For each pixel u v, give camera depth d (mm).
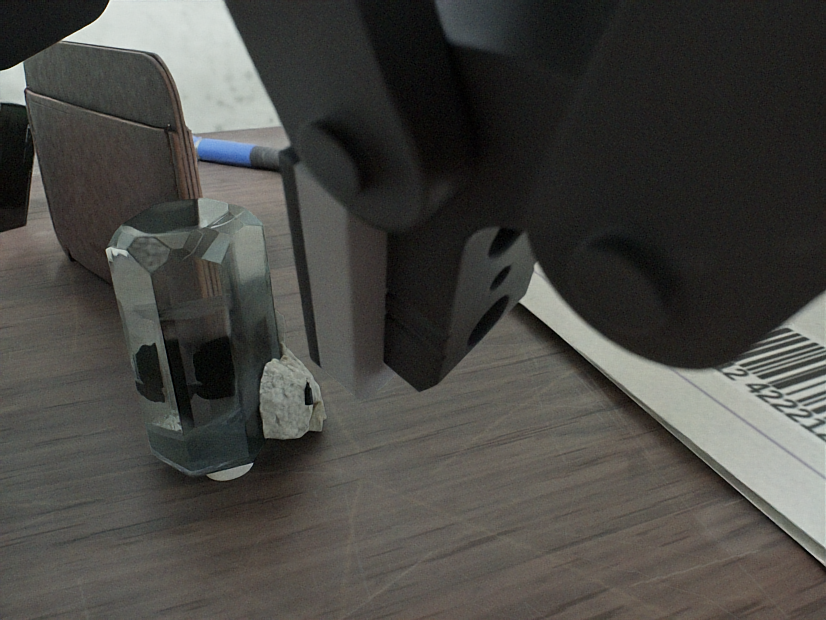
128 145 164
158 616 101
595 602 104
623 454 135
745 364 156
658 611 102
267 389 131
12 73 350
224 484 128
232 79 392
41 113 202
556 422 144
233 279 120
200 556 112
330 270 61
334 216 54
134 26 365
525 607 103
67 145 193
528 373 161
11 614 101
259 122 404
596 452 136
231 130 395
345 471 131
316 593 106
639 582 107
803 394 145
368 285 63
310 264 63
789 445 131
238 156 319
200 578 108
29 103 210
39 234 247
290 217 59
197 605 103
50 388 157
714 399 145
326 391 155
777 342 164
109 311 192
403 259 60
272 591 106
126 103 163
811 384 148
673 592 105
